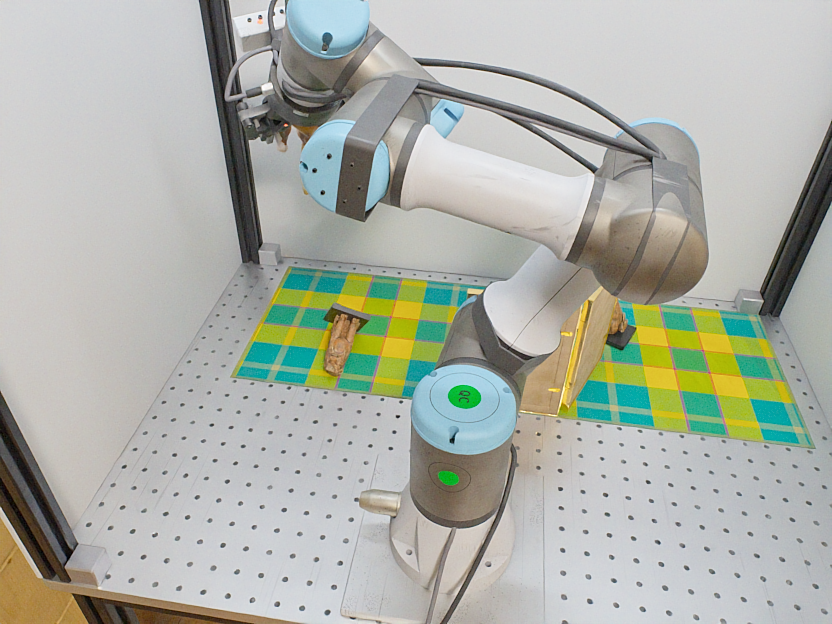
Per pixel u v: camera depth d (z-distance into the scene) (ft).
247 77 3.067
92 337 2.291
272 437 2.641
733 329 3.213
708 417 2.754
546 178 1.474
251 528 2.314
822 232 2.954
